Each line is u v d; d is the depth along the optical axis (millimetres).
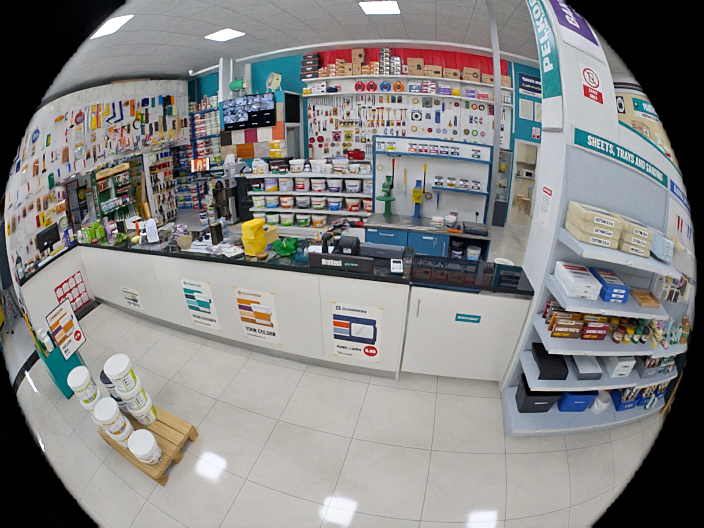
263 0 2888
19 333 2543
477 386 2468
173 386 2435
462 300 2138
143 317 3363
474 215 3872
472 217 3901
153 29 2685
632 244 1224
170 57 4550
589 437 1666
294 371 2727
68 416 1733
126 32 2225
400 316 2313
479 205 3800
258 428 2127
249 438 2032
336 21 4169
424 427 2130
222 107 6389
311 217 6283
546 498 1316
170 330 3206
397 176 3941
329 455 1934
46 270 2657
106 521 886
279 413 2278
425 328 2326
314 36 5067
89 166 4299
